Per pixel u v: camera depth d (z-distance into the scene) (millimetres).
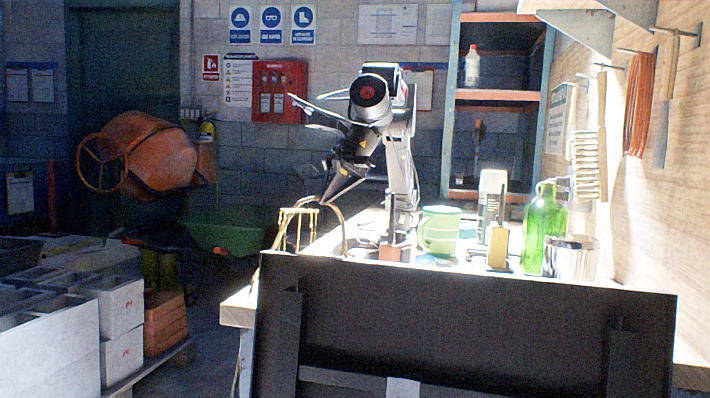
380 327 684
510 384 646
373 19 3567
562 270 819
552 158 1854
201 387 2123
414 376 659
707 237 647
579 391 628
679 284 718
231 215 3586
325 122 801
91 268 2474
